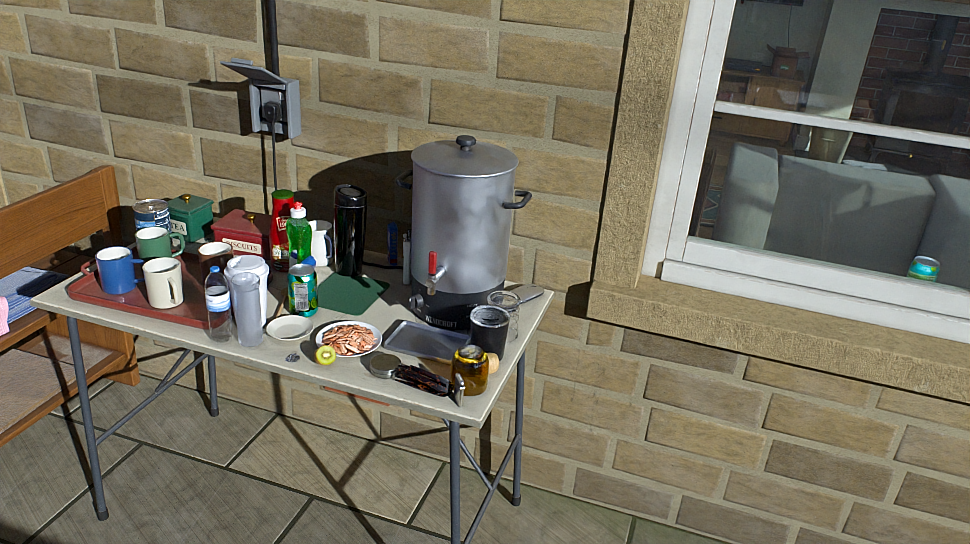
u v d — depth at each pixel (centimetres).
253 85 203.2
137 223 201.7
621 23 171.4
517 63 183.1
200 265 186.4
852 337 183.5
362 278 198.4
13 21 226.2
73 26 220.0
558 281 204.2
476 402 156.1
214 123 218.6
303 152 213.2
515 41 181.0
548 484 235.4
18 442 239.5
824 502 206.9
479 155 167.7
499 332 164.0
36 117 238.9
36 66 230.3
